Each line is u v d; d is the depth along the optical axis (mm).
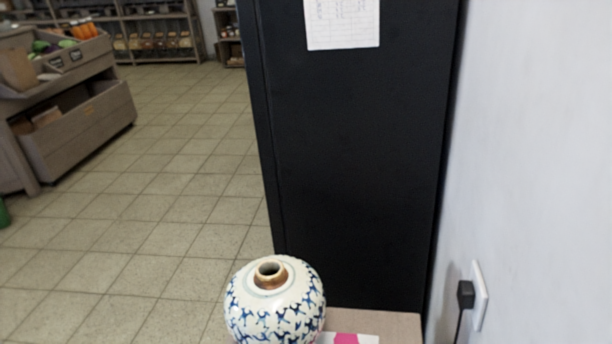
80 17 5759
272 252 2189
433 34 796
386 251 1118
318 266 1187
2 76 2570
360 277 1187
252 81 906
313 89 894
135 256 2235
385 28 803
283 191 1057
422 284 1167
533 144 444
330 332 859
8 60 2460
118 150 3443
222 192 2751
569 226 359
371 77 860
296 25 824
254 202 2620
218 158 3192
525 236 462
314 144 968
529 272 448
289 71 879
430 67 831
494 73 597
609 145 300
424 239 1076
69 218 2601
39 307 1956
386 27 802
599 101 315
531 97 453
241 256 2177
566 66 371
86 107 3196
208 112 4086
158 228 2445
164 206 2649
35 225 2558
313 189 1040
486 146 632
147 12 5559
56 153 2906
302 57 858
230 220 2467
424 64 830
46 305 1964
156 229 2437
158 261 2186
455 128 881
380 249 1118
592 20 327
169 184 2891
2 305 1983
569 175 361
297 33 833
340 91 887
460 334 790
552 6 403
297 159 998
